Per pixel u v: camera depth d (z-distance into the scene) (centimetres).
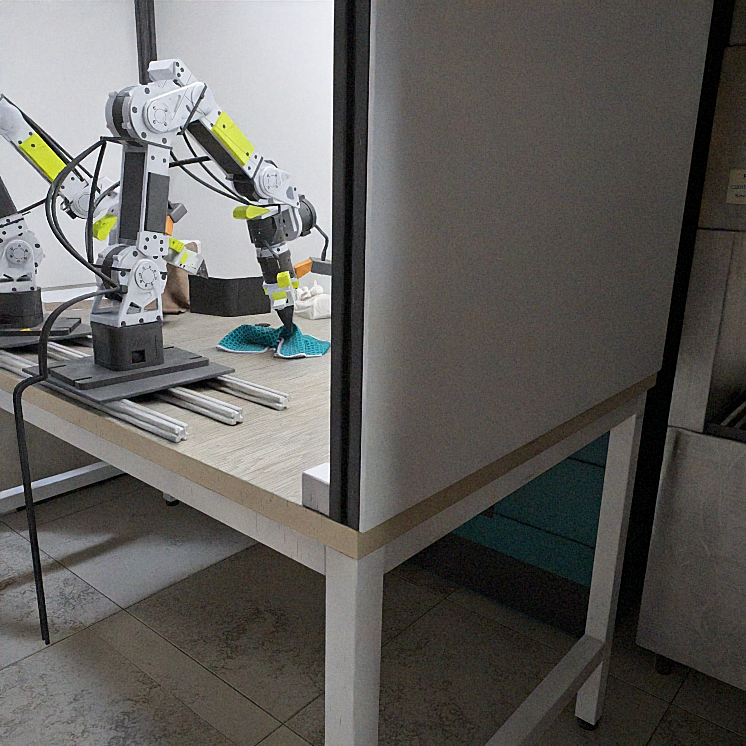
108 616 178.0
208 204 200.3
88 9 188.8
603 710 150.7
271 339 130.5
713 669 147.8
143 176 100.8
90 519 226.8
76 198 128.3
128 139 98.2
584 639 138.9
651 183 104.2
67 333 128.1
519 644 171.4
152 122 98.4
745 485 136.5
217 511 82.1
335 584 70.8
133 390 97.0
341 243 59.9
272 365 121.6
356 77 55.4
